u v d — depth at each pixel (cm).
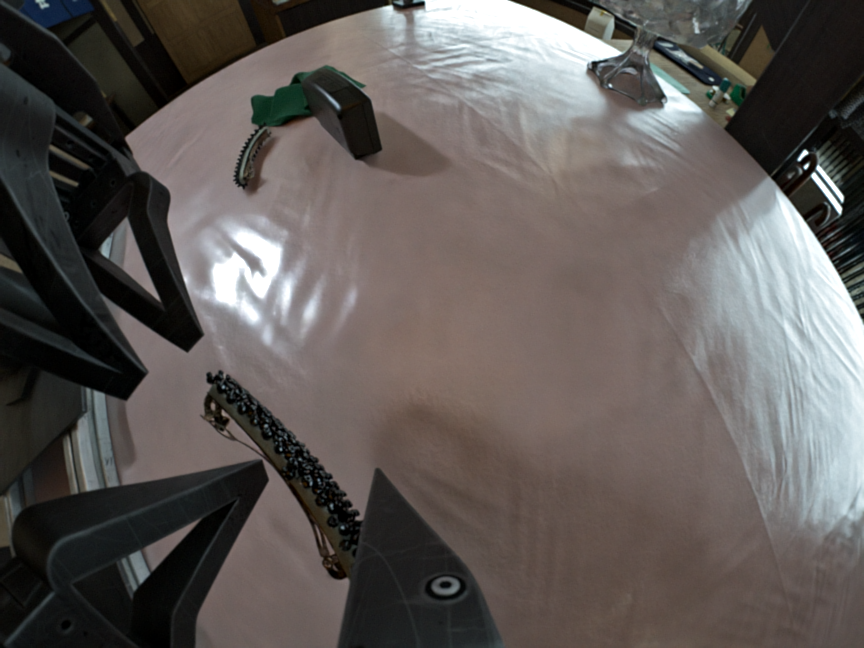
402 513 5.9
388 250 22.3
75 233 6.3
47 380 14.8
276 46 42.8
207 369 19.6
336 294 21.2
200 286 22.2
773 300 19.6
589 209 23.1
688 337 19.0
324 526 7.4
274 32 110.1
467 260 21.7
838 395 15.2
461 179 24.5
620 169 24.9
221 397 9.3
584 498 15.9
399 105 29.2
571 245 21.9
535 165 25.0
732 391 17.2
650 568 13.5
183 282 9.2
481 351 19.5
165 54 191.3
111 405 18.6
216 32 210.7
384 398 18.7
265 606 13.5
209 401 9.4
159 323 8.3
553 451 17.1
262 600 13.6
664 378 18.1
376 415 18.3
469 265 21.6
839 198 44.6
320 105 22.4
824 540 10.2
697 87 54.1
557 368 18.9
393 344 19.8
